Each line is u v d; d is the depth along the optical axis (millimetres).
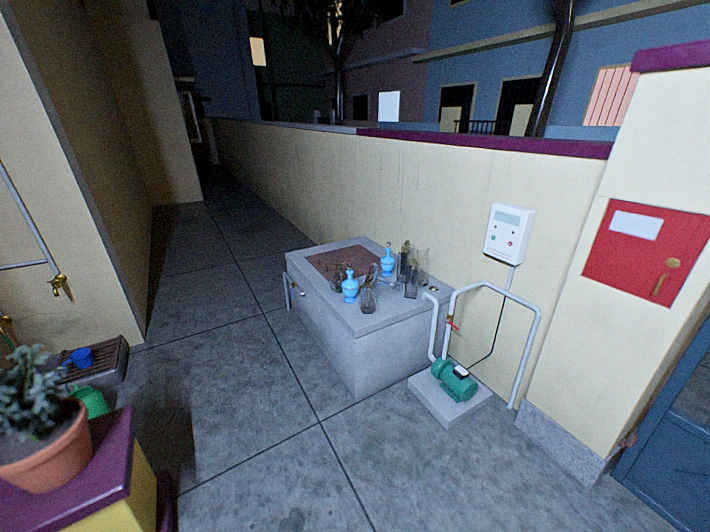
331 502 1419
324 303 1977
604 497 1443
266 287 3154
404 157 2184
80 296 2087
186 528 1343
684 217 979
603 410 1326
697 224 959
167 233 4590
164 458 1609
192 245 4171
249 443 1671
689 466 1220
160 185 5854
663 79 950
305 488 1472
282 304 2870
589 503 1421
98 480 997
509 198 1560
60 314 2071
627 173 1070
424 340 2026
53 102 1866
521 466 1560
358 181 2816
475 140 1630
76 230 1943
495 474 1525
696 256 977
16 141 1679
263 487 1478
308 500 1427
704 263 965
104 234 2126
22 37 1686
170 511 1351
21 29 1708
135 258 2943
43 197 1812
